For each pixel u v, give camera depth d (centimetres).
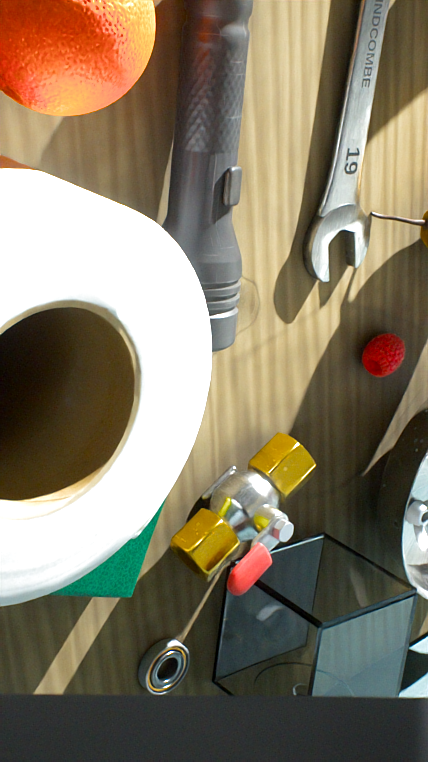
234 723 12.9
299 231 65.8
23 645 63.0
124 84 47.4
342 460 74.5
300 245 66.2
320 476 73.7
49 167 54.6
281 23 60.2
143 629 68.3
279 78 61.3
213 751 12.6
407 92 67.5
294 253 66.1
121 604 66.6
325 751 12.6
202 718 12.9
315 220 65.8
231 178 56.4
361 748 12.7
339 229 66.5
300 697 13.2
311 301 68.2
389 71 66.1
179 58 57.1
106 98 47.5
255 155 62.0
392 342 71.4
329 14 62.0
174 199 57.1
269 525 65.0
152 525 62.6
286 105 62.2
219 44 54.6
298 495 73.0
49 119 53.8
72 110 47.6
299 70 62.0
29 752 12.5
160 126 57.7
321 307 68.8
